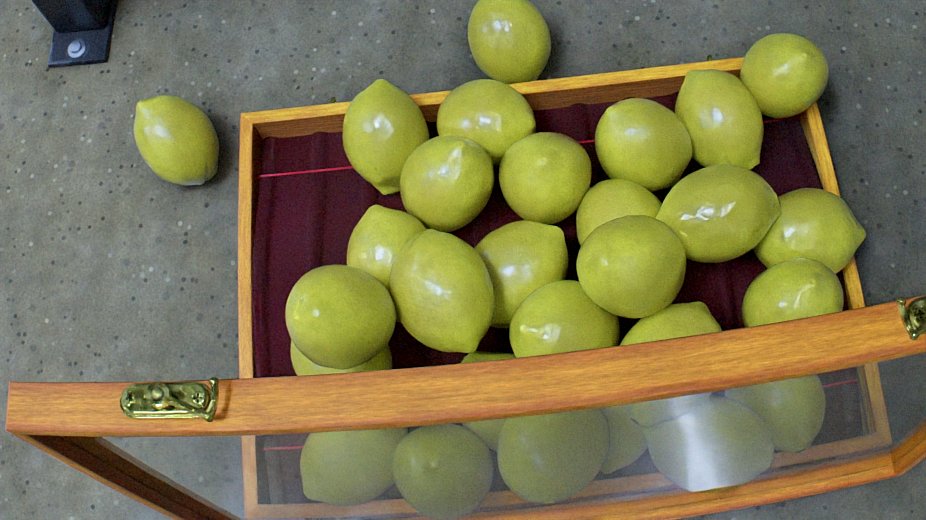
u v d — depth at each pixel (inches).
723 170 23.05
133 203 28.60
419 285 21.46
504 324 23.47
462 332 21.38
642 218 21.86
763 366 12.52
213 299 27.02
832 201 23.64
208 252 27.75
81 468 14.17
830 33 30.44
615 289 20.82
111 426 12.38
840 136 28.66
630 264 20.79
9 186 29.01
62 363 26.06
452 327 21.29
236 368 25.98
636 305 21.01
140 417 12.42
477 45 28.49
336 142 28.61
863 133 28.67
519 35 28.22
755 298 22.03
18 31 32.01
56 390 12.70
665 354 12.74
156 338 26.45
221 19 31.78
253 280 25.42
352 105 26.36
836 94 29.36
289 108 28.15
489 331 24.54
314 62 30.79
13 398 12.61
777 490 21.70
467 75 30.31
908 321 12.37
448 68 30.46
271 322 24.95
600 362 12.74
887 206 27.46
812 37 30.40
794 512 23.30
